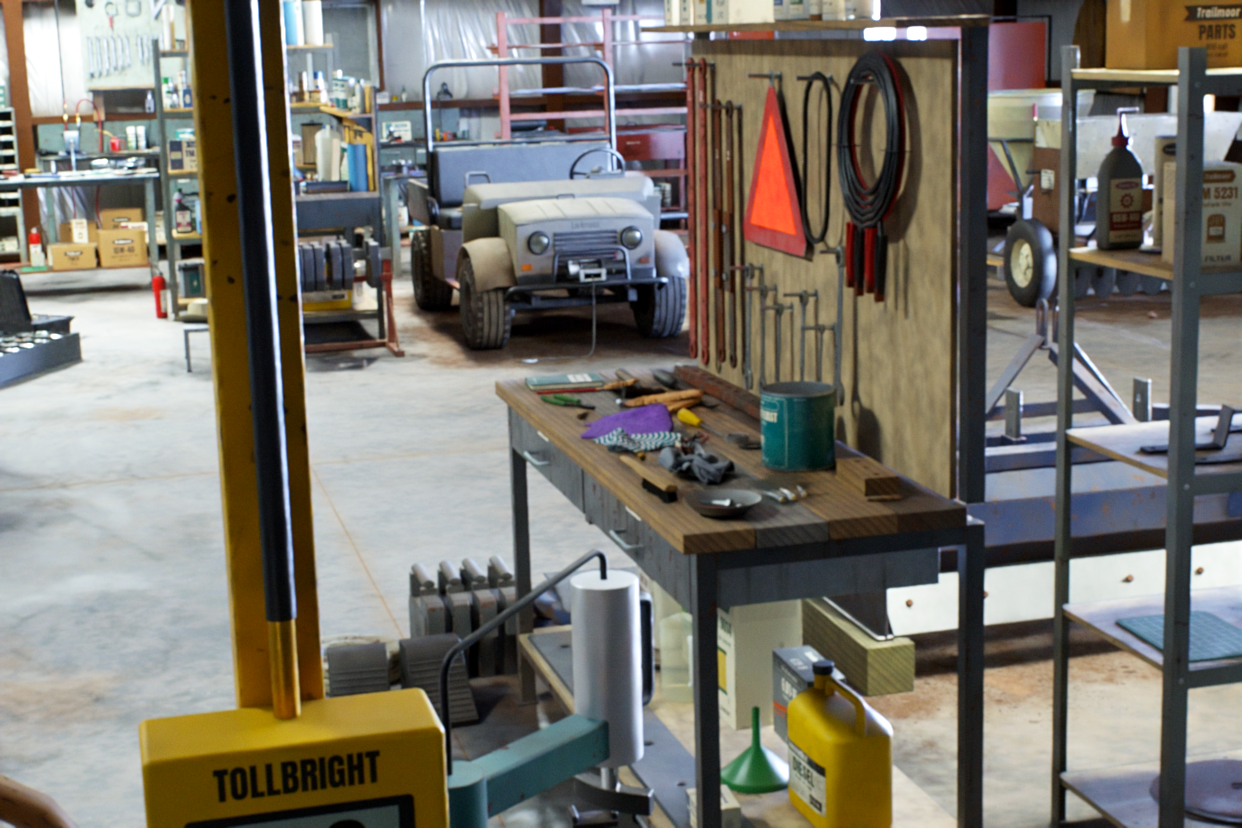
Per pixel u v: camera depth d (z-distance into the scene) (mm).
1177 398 3776
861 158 4047
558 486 4676
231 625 1382
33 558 6996
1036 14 18121
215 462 8491
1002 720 5102
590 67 17697
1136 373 9934
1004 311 12144
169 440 8986
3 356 10574
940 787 4671
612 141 12544
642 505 3824
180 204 12792
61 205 16696
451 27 17292
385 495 7791
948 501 3754
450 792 2065
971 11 18567
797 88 4380
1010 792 4628
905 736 5009
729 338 4890
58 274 15568
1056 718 4383
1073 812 4502
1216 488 3832
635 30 17738
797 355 4519
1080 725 5050
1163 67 3907
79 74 16536
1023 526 5546
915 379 3867
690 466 3962
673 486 3793
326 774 1291
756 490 3888
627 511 4056
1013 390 5962
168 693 5507
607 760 2291
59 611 6333
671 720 4606
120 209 16447
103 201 16783
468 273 11101
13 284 11696
